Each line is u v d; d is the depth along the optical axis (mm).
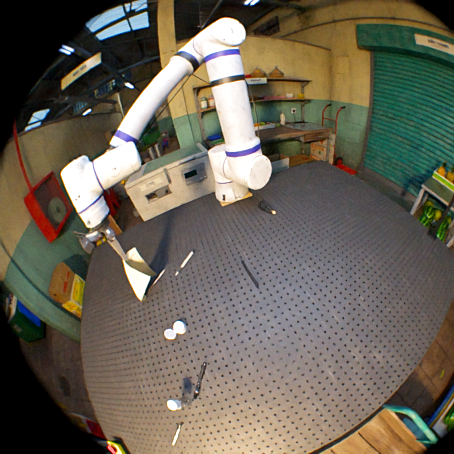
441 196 902
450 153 1032
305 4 974
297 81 1930
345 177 1061
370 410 208
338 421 210
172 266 643
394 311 423
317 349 392
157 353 382
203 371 350
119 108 3606
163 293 551
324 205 850
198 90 1494
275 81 1818
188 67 383
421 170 1564
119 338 393
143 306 506
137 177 1339
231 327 463
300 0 916
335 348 385
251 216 830
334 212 806
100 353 318
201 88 1494
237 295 543
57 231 845
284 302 514
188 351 401
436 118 980
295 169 1173
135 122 374
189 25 1941
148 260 672
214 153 743
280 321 469
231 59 357
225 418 247
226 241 725
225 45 306
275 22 1849
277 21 1792
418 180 1672
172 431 175
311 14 1156
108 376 260
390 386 246
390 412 214
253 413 263
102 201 326
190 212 903
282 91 1970
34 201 462
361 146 2396
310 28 1480
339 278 553
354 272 561
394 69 1041
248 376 350
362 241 659
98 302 490
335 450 189
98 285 559
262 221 798
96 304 481
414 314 391
